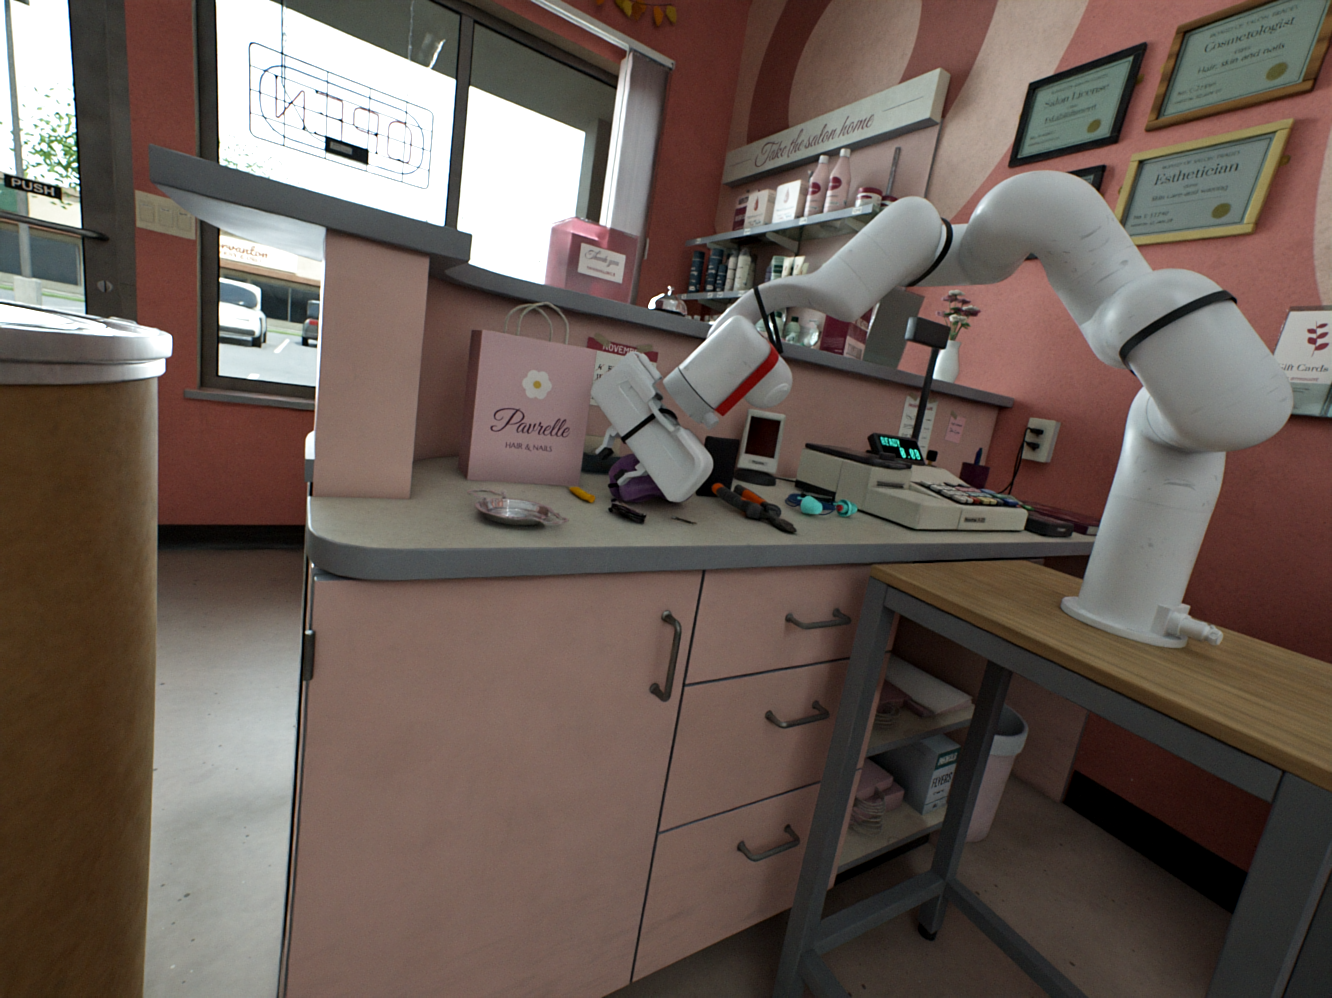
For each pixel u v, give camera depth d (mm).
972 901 1058
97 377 445
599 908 781
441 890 649
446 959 674
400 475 672
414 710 584
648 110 2717
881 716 1182
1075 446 1642
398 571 523
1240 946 489
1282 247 1321
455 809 634
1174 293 587
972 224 717
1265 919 477
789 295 804
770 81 2810
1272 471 1317
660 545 668
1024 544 1095
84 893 520
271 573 2215
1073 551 1209
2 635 414
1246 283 1365
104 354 443
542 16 2501
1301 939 477
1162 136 1509
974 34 1946
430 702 590
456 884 657
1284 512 1299
